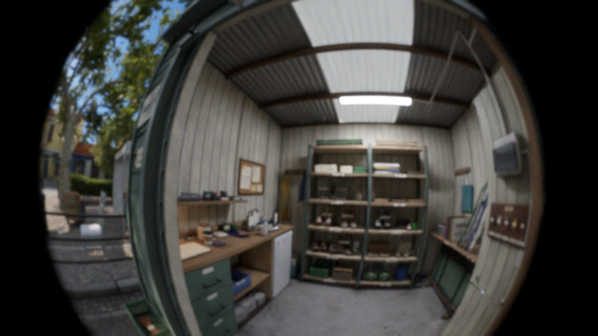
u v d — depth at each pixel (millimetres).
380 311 1313
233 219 1852
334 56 1282
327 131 2651
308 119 2643
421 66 1025
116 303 596
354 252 2174
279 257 1759
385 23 728
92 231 904
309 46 1190
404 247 1889
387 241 2104
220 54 1266
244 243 1341
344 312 1427
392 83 1441
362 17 757
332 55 1264
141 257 697
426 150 1696
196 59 598
